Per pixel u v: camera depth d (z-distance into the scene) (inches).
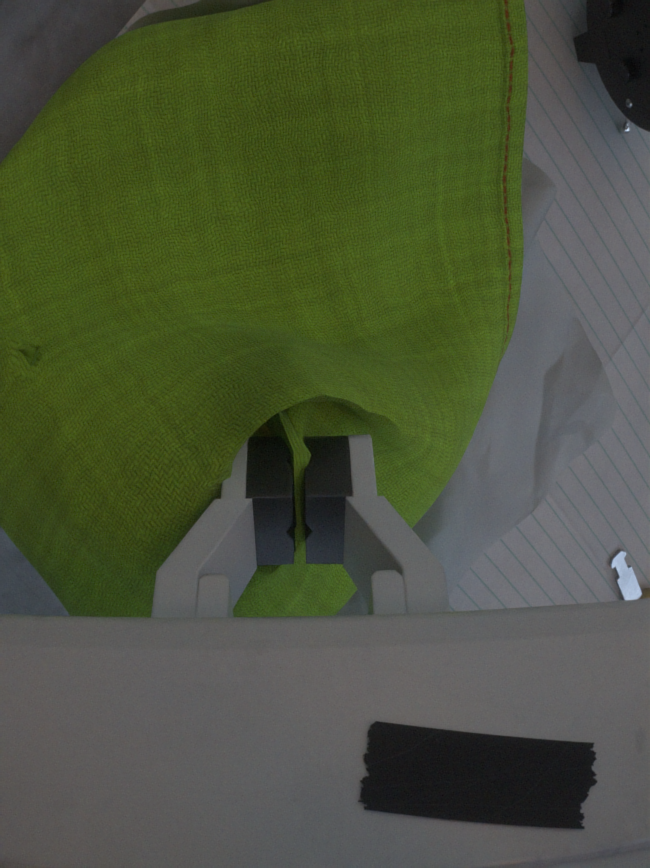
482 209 8.37
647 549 12.41
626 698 4.36
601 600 12.37
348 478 6.00
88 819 3.82
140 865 3.68
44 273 7.00
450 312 8.44
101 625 4.66
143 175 7.14
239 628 4.68
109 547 6.24
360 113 7.19
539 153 9.96
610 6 8.39
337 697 4.37
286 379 6.01
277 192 7.55
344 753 4.14
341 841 3.82
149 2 8.01
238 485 5.92
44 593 9.46
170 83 6.85
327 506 5.95
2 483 6.63
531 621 4.75
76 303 7.06
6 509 6.75
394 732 4.21
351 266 8.03
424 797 3.97
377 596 5.21
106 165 6.97
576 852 3.76
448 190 8.13
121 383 6.42
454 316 8.44
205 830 3.83
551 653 4.57
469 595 11.46
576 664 4.52
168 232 7.43
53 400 6.46
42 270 6.99
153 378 6.37
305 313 7.80
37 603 9.46
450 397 7.70
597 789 3.99
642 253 10.87
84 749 4.08
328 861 3.75
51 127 6.73
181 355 6.52
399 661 4.53
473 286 8.58
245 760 4.10
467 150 7.86
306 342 7.41
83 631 4.61
